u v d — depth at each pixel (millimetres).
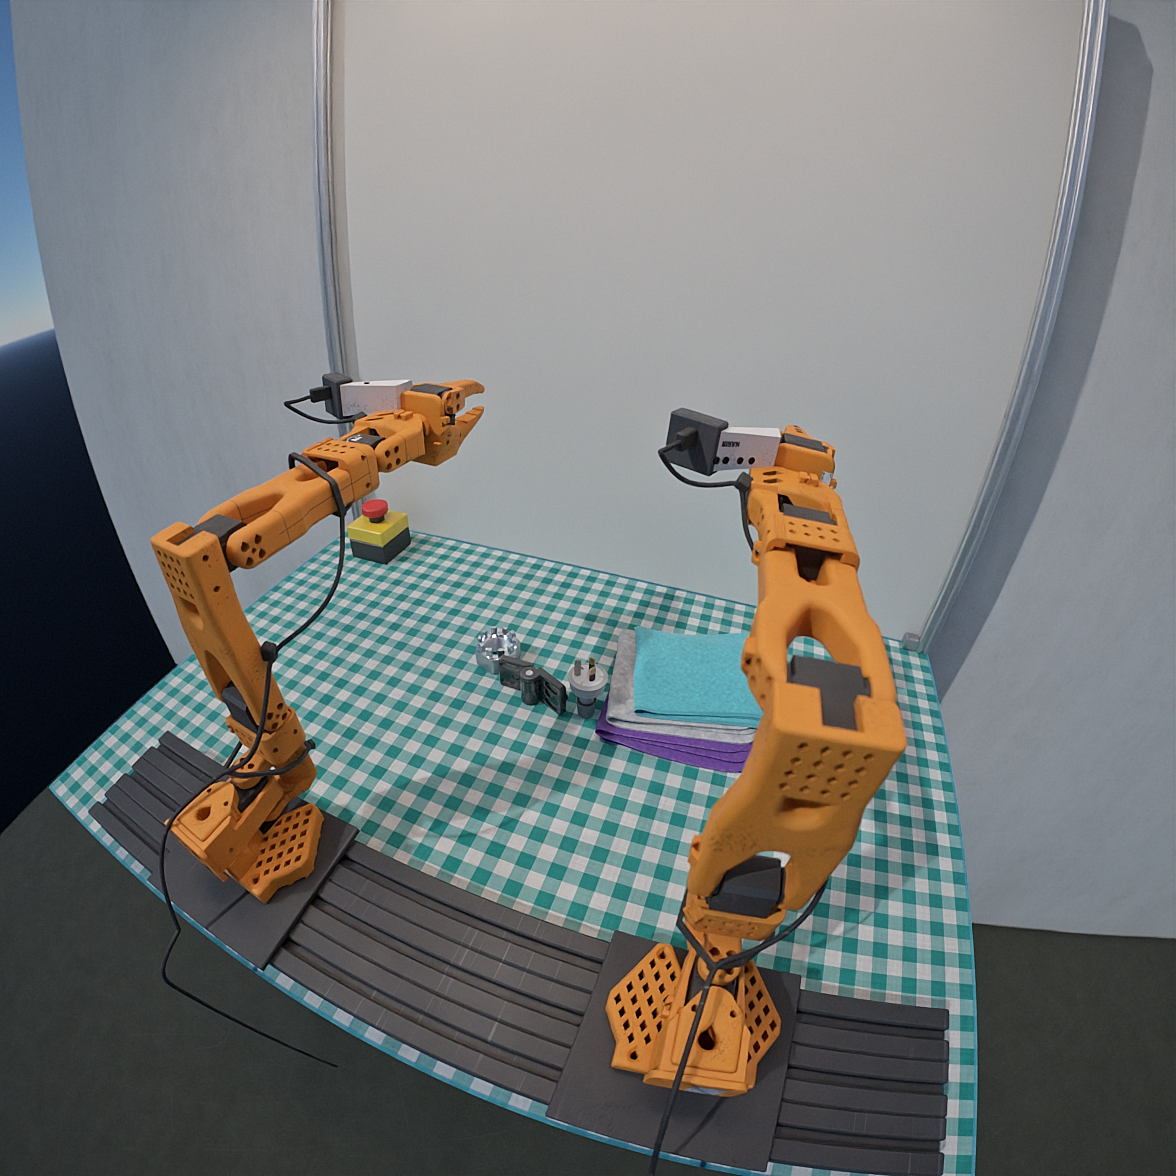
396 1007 286
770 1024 270
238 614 283
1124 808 758
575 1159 724
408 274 619
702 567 726
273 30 488
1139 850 796
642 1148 241
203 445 1033
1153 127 276
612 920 382
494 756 511
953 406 502
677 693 559
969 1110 231
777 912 251
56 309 964
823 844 201
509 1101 264
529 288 588
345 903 338
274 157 621
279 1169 617
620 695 557
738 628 691
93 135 644
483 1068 255
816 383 547
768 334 536
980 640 710
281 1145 659
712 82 397
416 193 552
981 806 881
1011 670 714
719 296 530
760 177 443
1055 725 731
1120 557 556
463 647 638
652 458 664
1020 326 426
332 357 704
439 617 682
